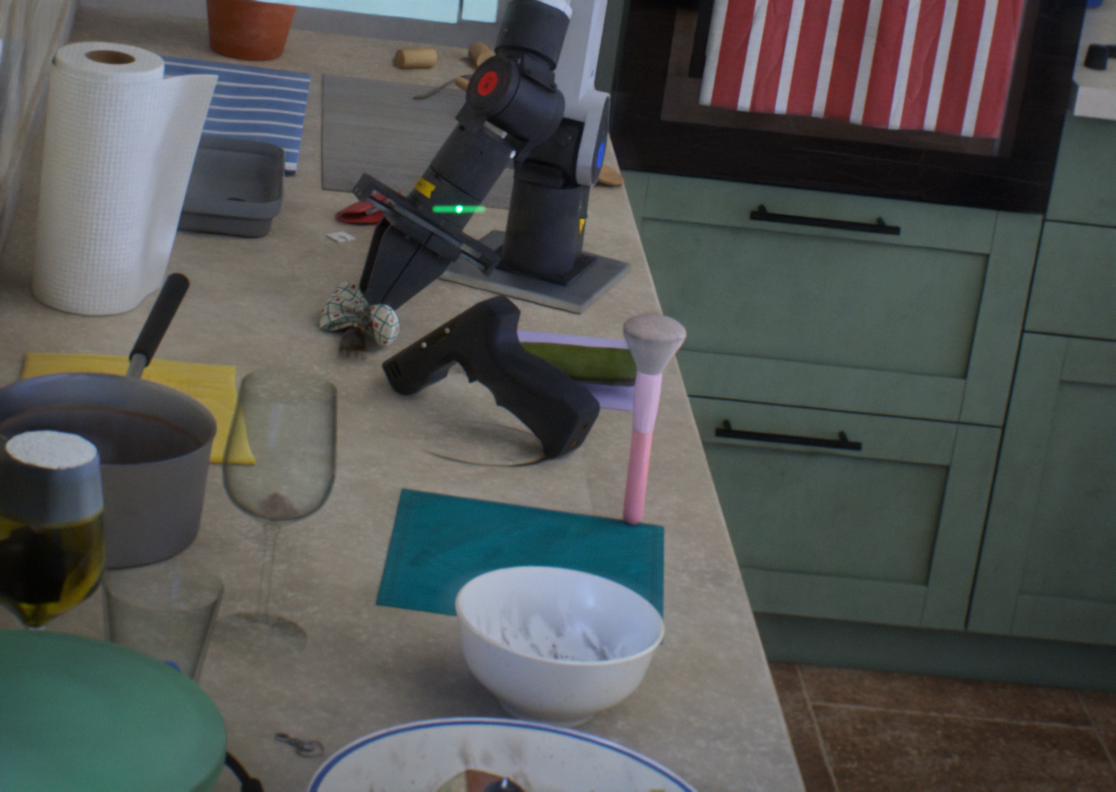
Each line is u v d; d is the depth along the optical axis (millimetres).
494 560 2251
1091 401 4050
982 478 4063
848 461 4052
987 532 4087
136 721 1543
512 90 2598
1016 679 4223
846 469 4055
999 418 4039
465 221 2634
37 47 3024
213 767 1517
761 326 3987
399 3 1523
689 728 2038
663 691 2085
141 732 1533
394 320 2620
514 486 2391
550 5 2639
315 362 2589
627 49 3834
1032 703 4172
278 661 2050
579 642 2084
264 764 1913
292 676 2032
